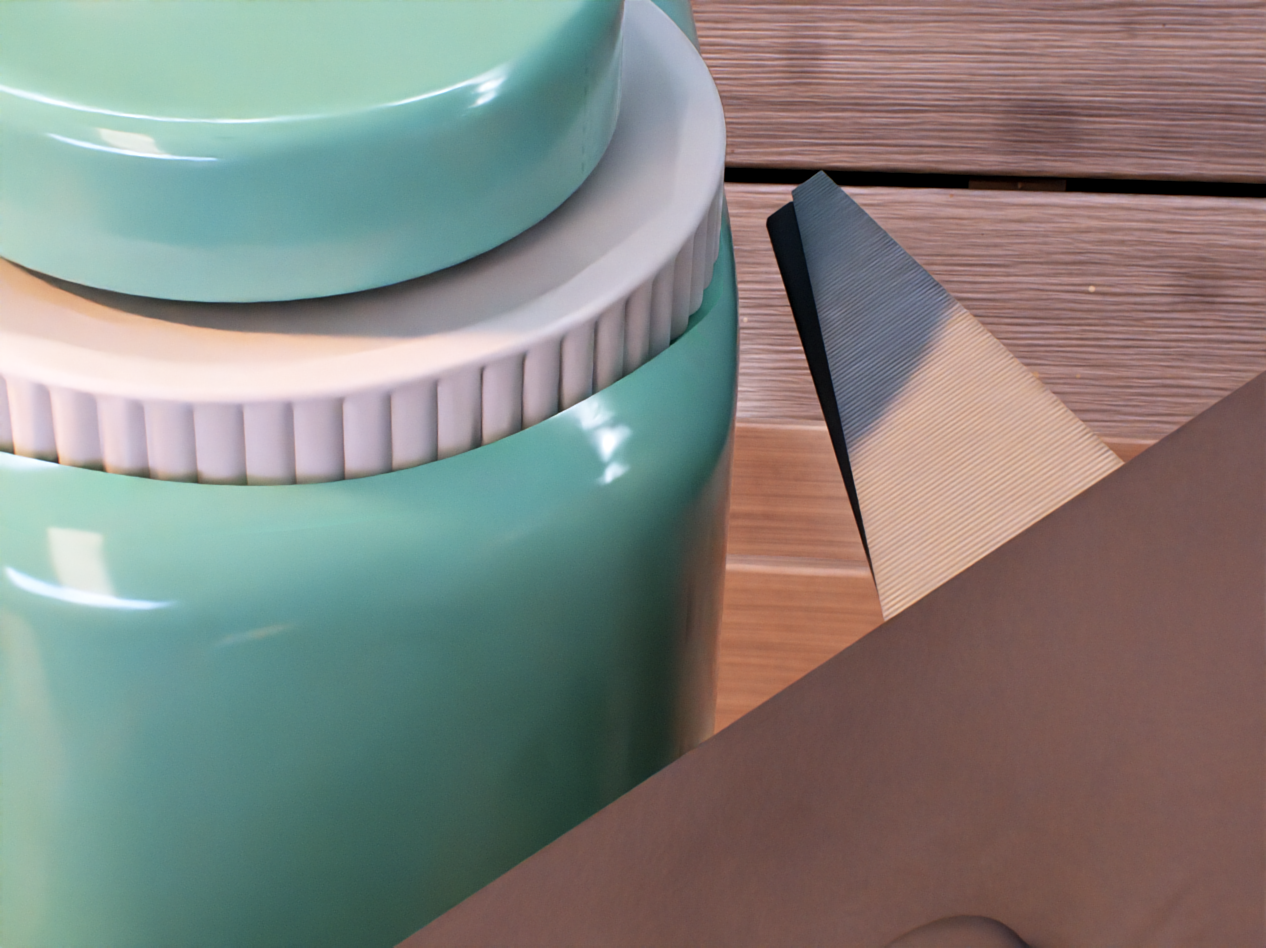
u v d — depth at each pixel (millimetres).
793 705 84
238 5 122
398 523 119
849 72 1180
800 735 83
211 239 117
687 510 126
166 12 121
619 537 123
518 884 87
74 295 122
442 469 120
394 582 119
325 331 120
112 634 118
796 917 78
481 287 123
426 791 126
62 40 119
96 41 119
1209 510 79
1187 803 72
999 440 117
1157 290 1173
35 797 125
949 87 1175
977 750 78
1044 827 75
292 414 118
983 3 1170
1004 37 1170
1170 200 1169
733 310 134
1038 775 76
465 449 121
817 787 81
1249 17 1157
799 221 145
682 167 130
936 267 1183
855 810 80
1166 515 80
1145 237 1171
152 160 115
